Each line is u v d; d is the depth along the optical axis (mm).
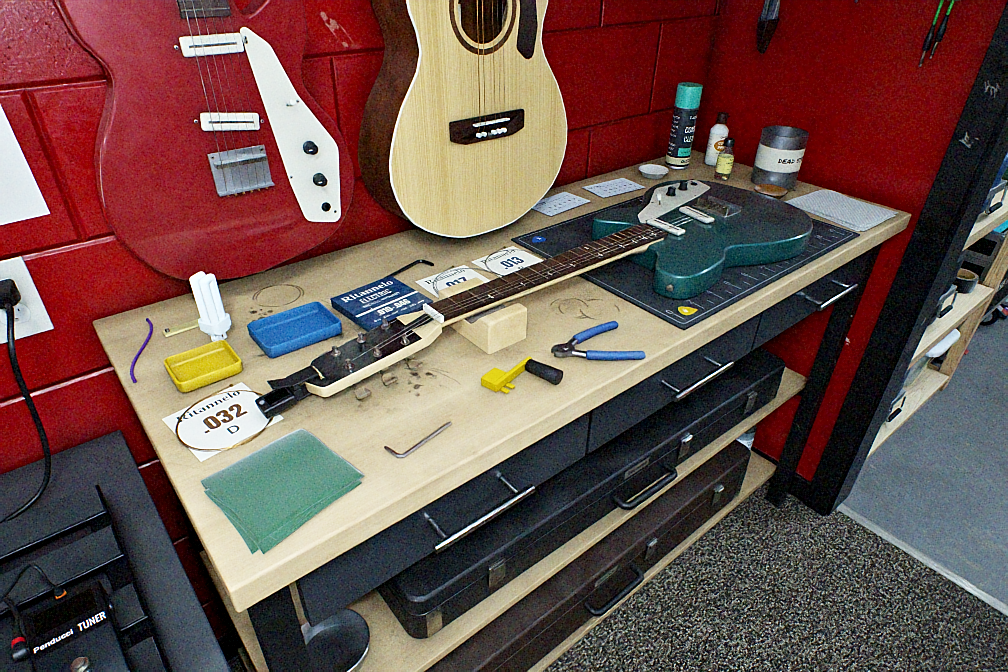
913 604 1553
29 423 927
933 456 1996
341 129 1038
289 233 917
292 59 818
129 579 738
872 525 1756
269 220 890
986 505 1828
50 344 898
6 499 887
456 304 858
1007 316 2718
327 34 956
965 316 1920
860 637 1478
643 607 1534
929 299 1411
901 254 1397
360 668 972
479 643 1178
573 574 1307
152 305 953
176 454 688
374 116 983
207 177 815
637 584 1373
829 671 1408
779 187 1405
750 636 1475
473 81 994
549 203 1333
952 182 1261
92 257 884
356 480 655
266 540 591
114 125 728
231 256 878
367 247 1138
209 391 782
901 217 1303
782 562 1650
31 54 747
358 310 923
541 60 1066
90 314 915
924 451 2015
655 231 1077
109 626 644
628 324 931
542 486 1151
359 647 1000
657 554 1488
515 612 1232
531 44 1038
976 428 2113
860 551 1684
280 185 879
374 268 1069
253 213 872
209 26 745
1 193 786
